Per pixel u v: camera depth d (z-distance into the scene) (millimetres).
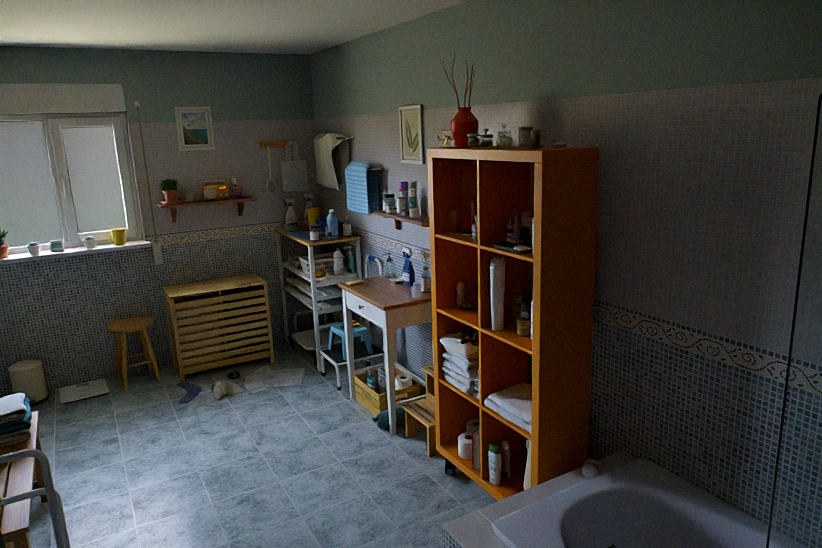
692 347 2119
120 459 3374
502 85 2821
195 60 4434
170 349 4721
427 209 3571
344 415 3798
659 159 2124
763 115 1788
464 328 3051
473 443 2852
